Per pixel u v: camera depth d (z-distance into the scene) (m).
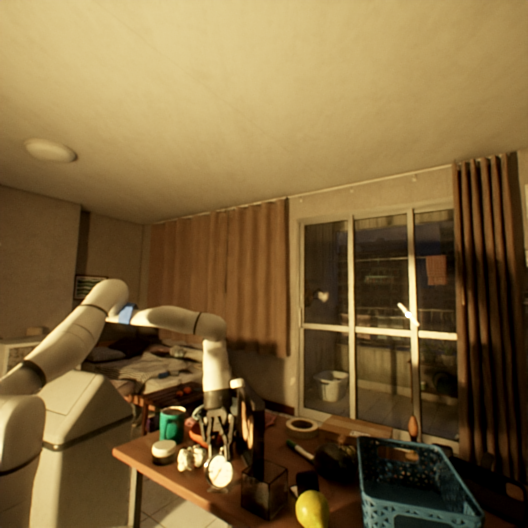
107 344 4.383
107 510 1.357
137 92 1.715
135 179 3.024
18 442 0.477
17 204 3.362
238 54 1.430
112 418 1.392
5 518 0.465
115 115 1.942
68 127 2.095
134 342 4.003
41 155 2.365
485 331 2.106
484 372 2.095
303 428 1.117
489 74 1.521
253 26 1.279
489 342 2.226
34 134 2.197
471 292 2.177
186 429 1.090
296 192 3.305
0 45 1.406
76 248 3.836
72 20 1.269
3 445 0.461
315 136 2.145
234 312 3.450
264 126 2.032
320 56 1.431
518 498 0.744
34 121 2.029
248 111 1.870
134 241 4.848
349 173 2.771
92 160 2.610
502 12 1.192
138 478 0.926
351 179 2.910
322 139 2.184
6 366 2.040
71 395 1.324
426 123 1.957
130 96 1.751
